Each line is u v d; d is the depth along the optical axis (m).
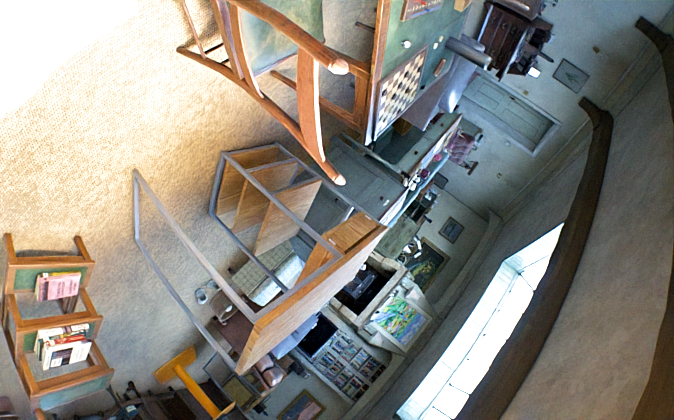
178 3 0.916
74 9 0.217
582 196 2.778
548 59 3.706
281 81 1.555
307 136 0.659
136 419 2.242
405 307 6.154
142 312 1.937
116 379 2.116
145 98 1.076
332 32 1.736
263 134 1.892
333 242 1.434
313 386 5.860
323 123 2.403
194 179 1.634
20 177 0.765
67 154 0.906
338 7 1.612
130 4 0.268
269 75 1.586
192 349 3.145
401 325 5.974
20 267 0.757
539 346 2.053
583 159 4.005
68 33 0.228
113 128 1.030
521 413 1.622
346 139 2.949
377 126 1.287
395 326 5.964
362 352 5.953
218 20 0.723
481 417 1.821
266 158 1.979
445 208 7.965
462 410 2.010
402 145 3.273
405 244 6.755
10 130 0.654
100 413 2.120
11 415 0.933
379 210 2.335
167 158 1.377
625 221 1.952
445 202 8.054
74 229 1.107
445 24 1.180
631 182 2.157
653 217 1.560
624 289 1.495
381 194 2.403
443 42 1.302
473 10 3.393
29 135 0.728
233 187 1.884
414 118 2.091
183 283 2.191
